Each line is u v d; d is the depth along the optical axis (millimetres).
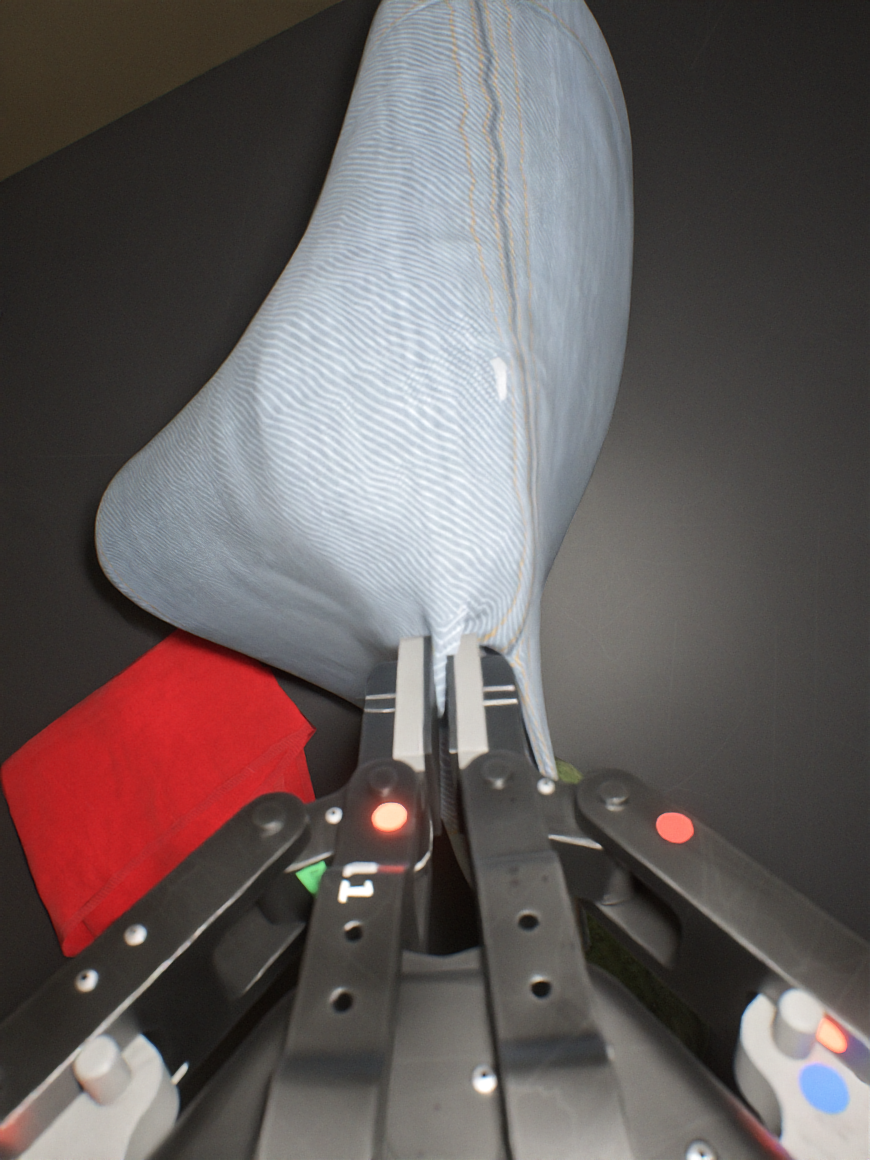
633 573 361
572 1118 80
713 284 365
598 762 358
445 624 159
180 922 111
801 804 348
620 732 358
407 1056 94
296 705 375
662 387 365
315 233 186
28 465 397
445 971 103
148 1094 99
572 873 128
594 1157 77
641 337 367
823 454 355
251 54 397
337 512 161
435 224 170
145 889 365
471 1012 98
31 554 394
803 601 352
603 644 361
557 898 104
